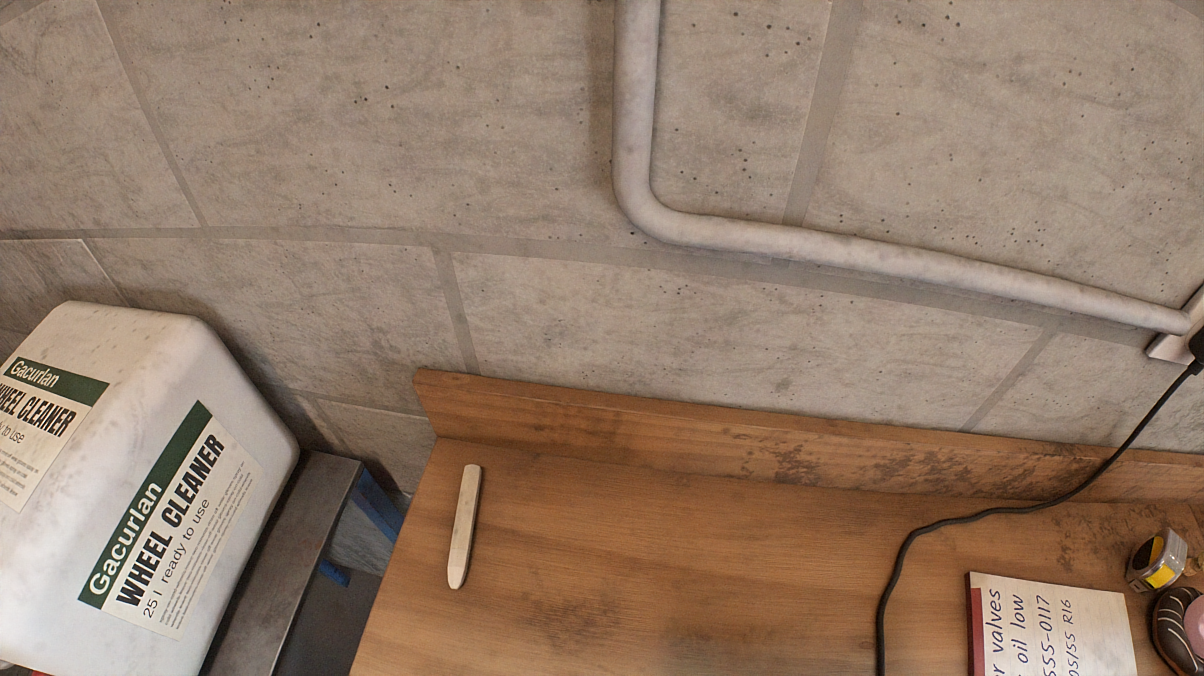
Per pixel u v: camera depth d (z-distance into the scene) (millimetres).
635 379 399
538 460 464
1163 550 313
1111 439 362
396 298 369
